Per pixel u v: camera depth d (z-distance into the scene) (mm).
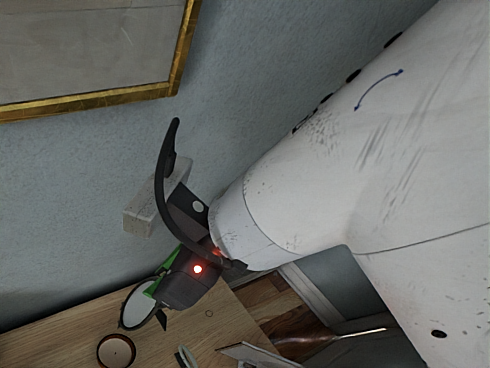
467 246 84
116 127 243
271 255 154
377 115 87
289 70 270
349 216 111
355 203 105
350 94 96
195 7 165
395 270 105
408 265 99
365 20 253
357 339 1387
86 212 340
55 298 572
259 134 347
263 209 135
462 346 98
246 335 605
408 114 81
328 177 105
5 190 254
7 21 138
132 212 177
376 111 87
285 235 135
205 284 215
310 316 1625
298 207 121
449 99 73
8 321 577
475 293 87
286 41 237
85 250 433
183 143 301
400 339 1116
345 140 97
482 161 76
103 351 507
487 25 65
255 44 227
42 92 176
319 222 120
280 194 124
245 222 147
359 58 298
